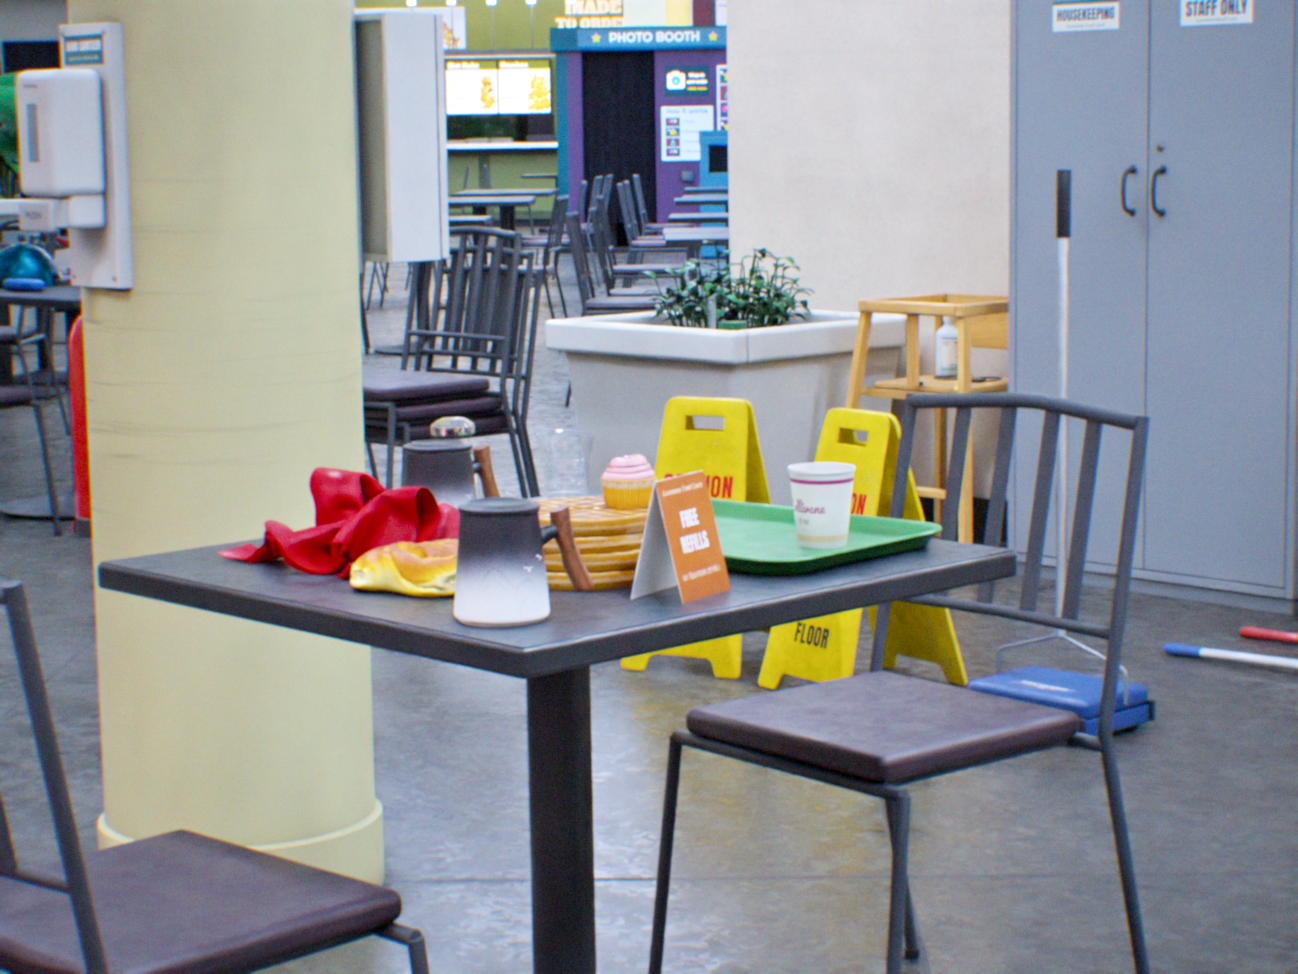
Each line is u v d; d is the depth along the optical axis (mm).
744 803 4723
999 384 7220
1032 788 4798
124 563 2990
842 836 4494
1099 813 4618
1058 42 6752
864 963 3813
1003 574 2968
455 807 4726
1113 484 6775
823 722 3354
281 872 2712
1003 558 2965
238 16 3868
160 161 3889
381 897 2631
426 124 4199
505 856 4402
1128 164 6634
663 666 5932
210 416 3937
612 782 4889
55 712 5553
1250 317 6419
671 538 2678
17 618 2247
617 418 7631
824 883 4218
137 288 3931
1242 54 6355
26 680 2262
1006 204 7501
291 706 4033
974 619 6436
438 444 3111
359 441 4133
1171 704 5469
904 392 7265
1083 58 6700
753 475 5947
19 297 8026
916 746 3219
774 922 4016
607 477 2857
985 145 7534
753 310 7948
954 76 7590
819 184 8021
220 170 3890
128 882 2684
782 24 8062
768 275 8220
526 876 4283
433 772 4985
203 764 4012
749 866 4321
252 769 4020
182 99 3871
